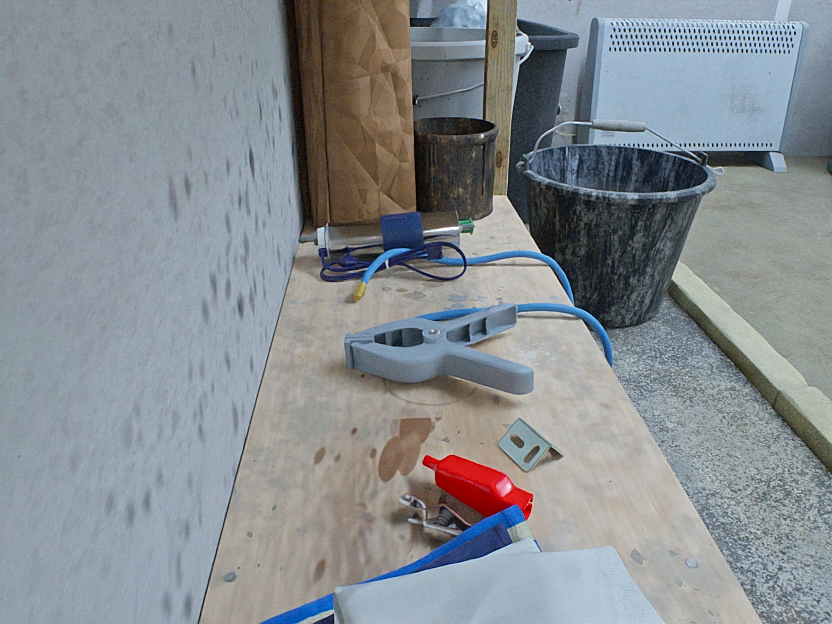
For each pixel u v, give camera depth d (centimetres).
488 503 41.2
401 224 77.8
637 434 49.9
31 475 19.4
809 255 146.8
